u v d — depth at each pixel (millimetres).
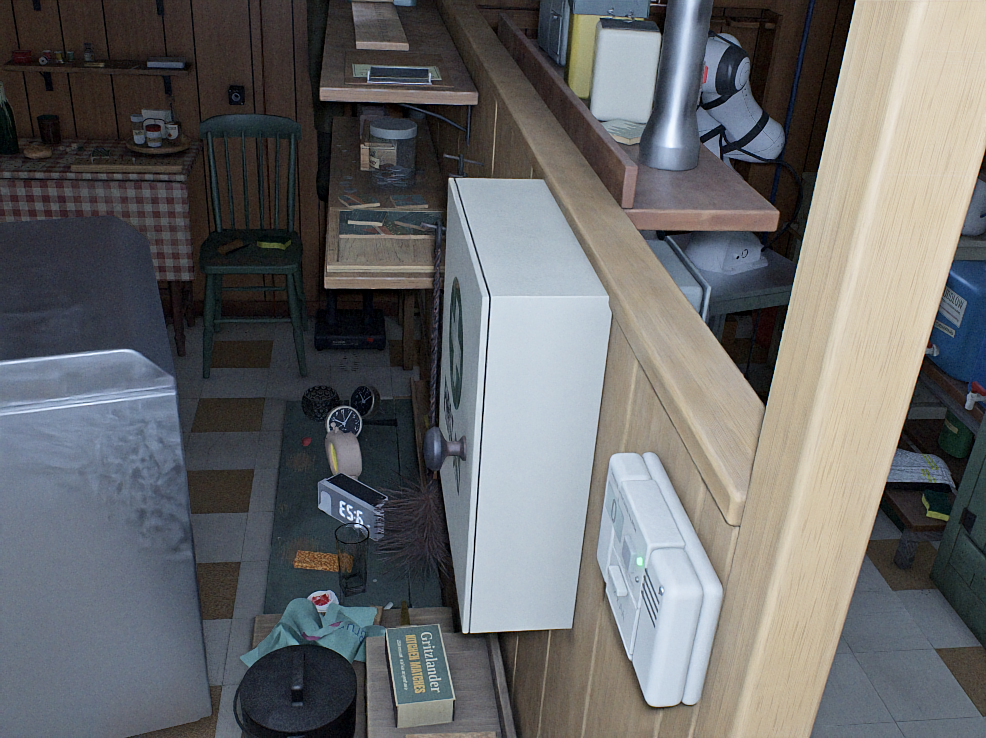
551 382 698
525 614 799
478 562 767
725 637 476
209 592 2630
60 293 1947
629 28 1016
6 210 3336
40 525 1847
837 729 2339
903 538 2862
